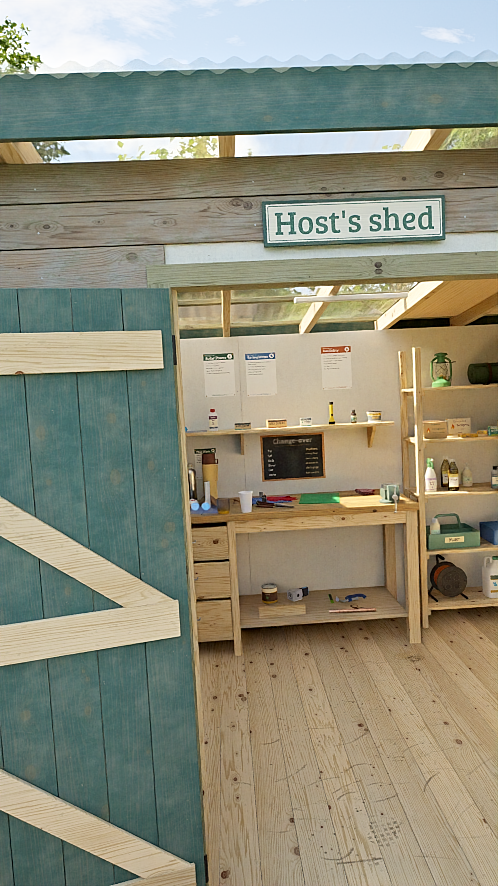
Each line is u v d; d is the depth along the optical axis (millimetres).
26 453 1515
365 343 4202
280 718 2992
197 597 3696
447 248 1674
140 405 1590
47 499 1537
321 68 1464
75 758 1598
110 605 1600
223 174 1615
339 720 2948
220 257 1645
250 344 4162
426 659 3553
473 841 2127
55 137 1434
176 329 1670
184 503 1692
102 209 1607
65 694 1580
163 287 1618
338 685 3297
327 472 4259
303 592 4145
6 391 1492
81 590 1575
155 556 1627
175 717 1671
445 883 1954
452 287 3470
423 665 3479
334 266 1637
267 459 4221
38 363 1497
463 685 3226
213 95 1451
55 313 1514
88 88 1437
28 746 1561
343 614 3829
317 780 2503
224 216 1624
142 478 1603
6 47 21755
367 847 2125
